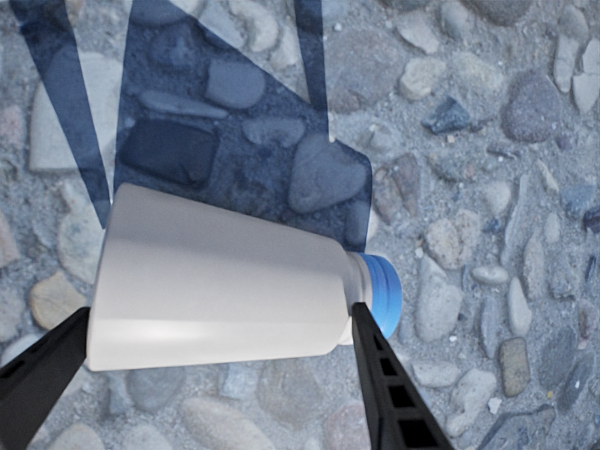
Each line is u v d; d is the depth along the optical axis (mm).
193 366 172
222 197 166
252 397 178
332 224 175
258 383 178
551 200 193
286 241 129
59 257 157
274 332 121
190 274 107
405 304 185
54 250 157
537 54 182
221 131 162
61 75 150
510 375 200
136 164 158
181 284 106
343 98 169
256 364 176
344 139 171
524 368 201
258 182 167
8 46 145
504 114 183
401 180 178
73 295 160
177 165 161
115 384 167
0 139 149
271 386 179
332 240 146
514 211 190
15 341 158
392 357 102
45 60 148
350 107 170
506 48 179
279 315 120
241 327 115
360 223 177
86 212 157
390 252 181
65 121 152
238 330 115
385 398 88
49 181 153
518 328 198
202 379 173
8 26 145
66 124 152
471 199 185
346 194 174
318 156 170
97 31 150
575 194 195
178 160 161
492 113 182
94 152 155
